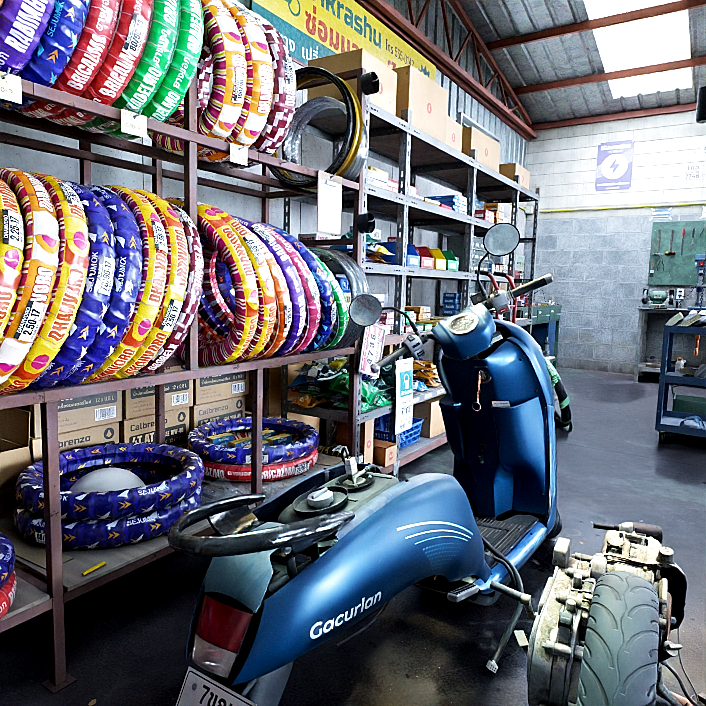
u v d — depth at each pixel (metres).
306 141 3.659
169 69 1.479
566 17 5.357
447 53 5.407
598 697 0.873
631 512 2.660
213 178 3.029
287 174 2.410
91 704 1.369
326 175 2.164
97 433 2.164
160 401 2.264
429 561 1.375
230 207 3.150
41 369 1.262
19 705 1.360
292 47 3.467
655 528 1.946
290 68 1.802
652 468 3.340
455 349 1.870
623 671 0.880
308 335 2.056
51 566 1.388
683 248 6.741
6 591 1.295
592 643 0.932
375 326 2.565
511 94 6.630
